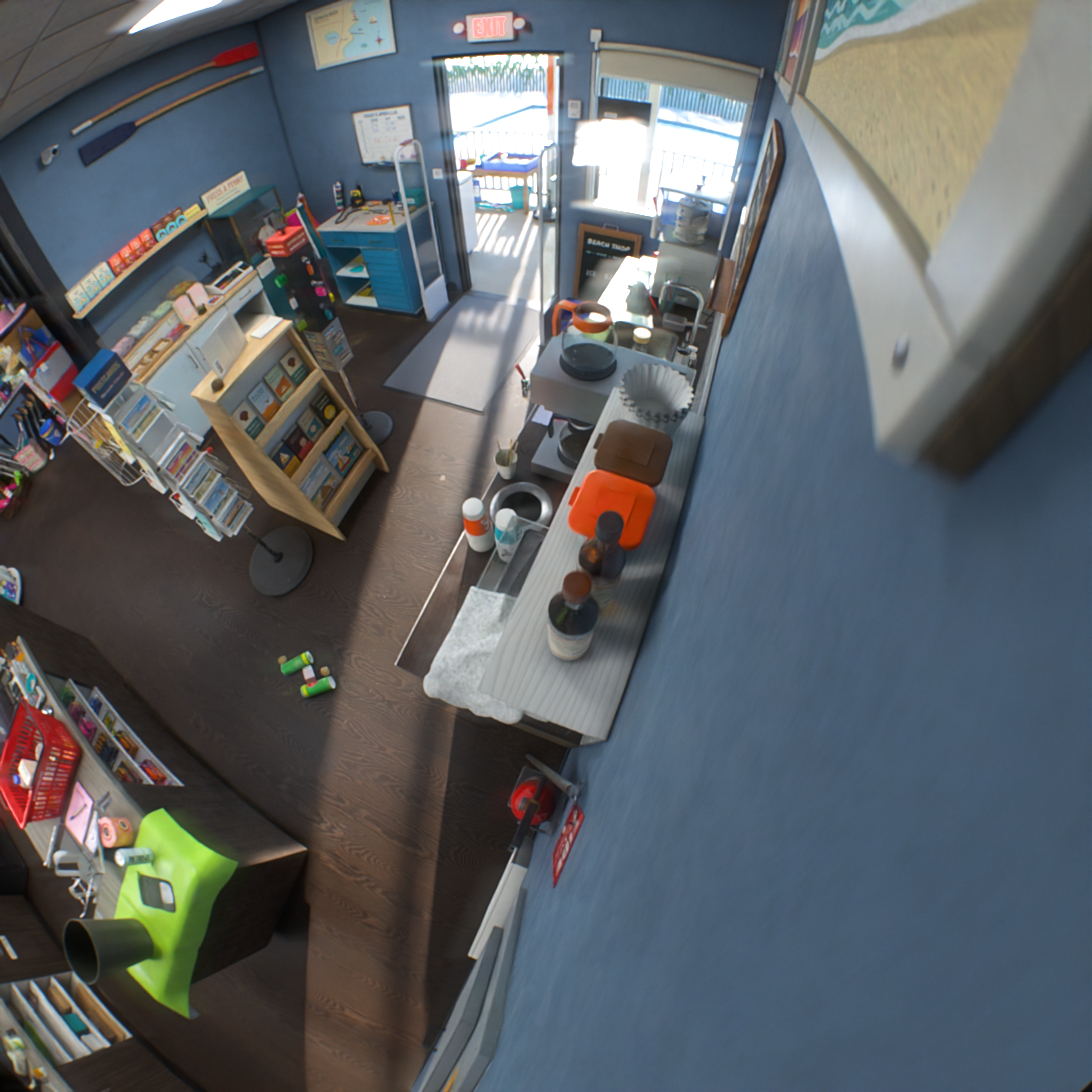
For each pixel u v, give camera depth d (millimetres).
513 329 3381
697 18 1285
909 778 71
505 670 735
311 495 2249
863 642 116
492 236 4252
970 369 63
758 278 684
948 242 63
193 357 2423
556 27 1542
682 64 1556
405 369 3161
